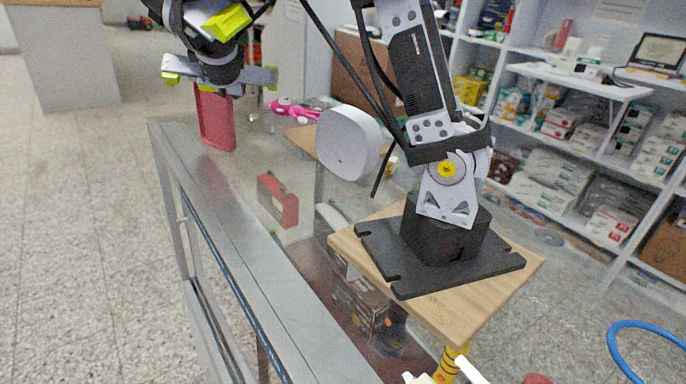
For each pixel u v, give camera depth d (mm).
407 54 328
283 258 450
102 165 2388
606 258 1780
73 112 3101
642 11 1598
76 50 2934
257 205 2146
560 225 2065
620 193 1778
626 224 1688
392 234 451
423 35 316
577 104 1836
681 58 1416
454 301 377
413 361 860
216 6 414
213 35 397
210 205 533
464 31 2130
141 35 6194
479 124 368
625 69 1584
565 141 1835
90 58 3012
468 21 2109
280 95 2707
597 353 1459
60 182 2176
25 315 1386
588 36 1789
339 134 573
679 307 1582
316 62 2359
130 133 2842
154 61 4787
